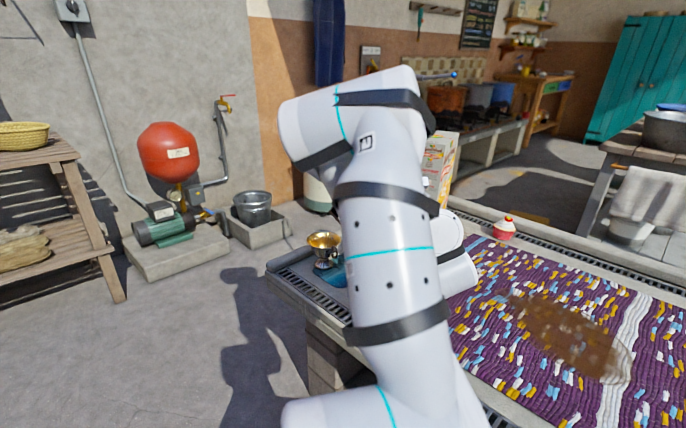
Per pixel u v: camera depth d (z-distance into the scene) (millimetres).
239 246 2077
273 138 2396
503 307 828
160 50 1750
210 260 1929
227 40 1957
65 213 1716
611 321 794
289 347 1391
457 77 3719
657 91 3940
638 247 1829
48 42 1461
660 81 3897
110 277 1531
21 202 1584
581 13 4483
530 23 4358
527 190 3041
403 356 338
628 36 3962
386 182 366
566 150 4328
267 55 2154
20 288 1676
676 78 3800
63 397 1172
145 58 1718
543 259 1026
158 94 1814
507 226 1113
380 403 343
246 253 2009
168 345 1385
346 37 2525
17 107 1465
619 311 825
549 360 689
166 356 1336
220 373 1273
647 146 1613
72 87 1566
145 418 1114
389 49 2876
